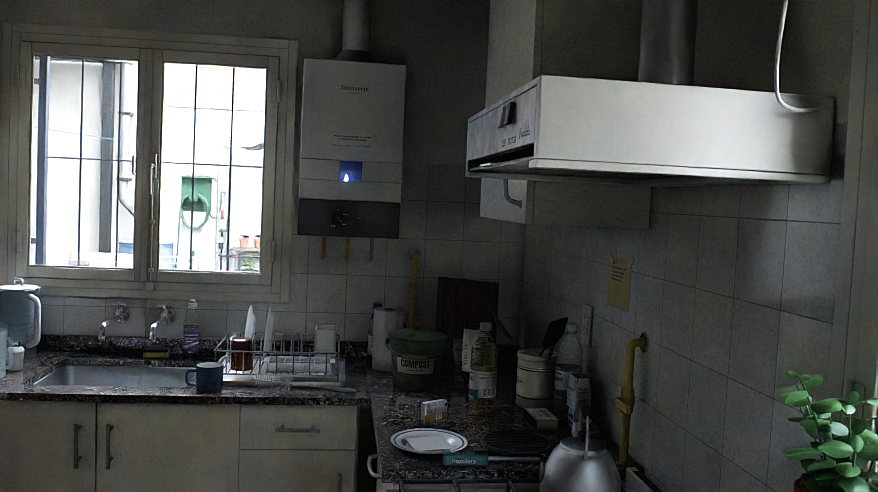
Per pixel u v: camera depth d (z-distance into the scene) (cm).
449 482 161.7
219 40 273.7
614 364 194.2
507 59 194.1
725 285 139.8
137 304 276.6
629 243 187.4
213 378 226.2
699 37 154.0
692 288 152.9
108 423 222.3
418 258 289.6
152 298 276.2
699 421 147.6
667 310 164.2
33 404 219.1
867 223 100.6
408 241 288.6
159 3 271.2
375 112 261.1
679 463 155.3
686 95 106.3
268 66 275.9
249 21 275.9
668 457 160.5
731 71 140.6
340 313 286.9
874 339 97.2
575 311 227.8
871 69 100.7
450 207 290.0
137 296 275.4
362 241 286.3
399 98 261.9
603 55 169.4
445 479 161.9
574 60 168.6
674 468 157.5
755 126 108.0
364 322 288.3
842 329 104.8
